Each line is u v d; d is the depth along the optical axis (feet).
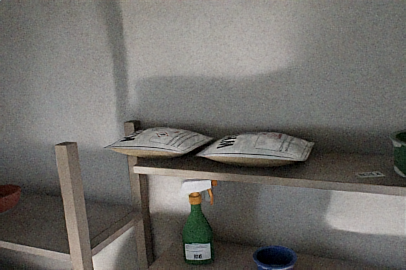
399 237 3.029
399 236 3.028
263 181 2.632
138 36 3.545
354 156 2.945
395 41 2.738
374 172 2.555
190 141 3.082
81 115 4.020
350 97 2.941
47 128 4.251
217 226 3.668
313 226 3.289
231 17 3.165
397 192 2.306
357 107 2.937
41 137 4.318
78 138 4.107
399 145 2.420
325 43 2.925
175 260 3.400
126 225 3.562
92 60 3.809
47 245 3.243
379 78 2.832
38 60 4.083
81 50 3.834
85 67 3.861
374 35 2.782
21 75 4.227
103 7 3.623
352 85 2.916
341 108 2.984
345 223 3.174
